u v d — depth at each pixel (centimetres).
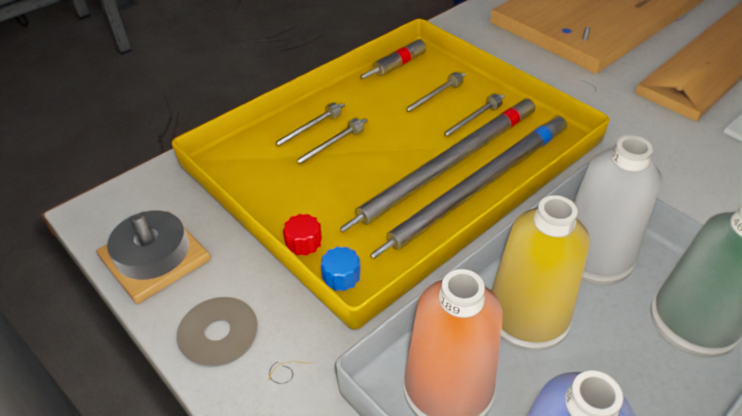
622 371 45.2
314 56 220.3
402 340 47.1
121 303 50.3
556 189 53.2
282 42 227.0
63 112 199.3
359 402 41.7
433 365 37.9
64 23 238.1
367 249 53.5
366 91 69.4
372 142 63.3
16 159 183.8
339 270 48.6
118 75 213.4
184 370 46.1
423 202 57.3
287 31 232.3
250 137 64.0
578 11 78.3
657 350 46.4
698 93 67.1
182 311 49.7
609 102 68.1
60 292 150.0
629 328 47.7
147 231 50.7
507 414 43.0
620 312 48.7
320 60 218.5
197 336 47.7
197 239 55.0
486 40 77.2
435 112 66.6
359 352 43.5
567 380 33.4
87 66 217.5
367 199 57.6
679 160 61.5
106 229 55.9
